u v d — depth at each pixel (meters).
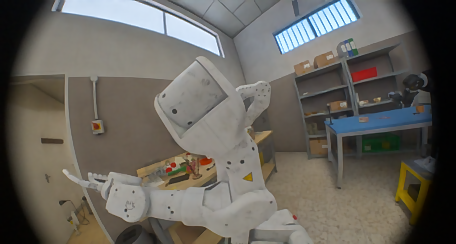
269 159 2.312
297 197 1.028
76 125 0.579
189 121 0.185
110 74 0.814
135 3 1.040
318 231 0.568
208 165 0.842
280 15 1.827
